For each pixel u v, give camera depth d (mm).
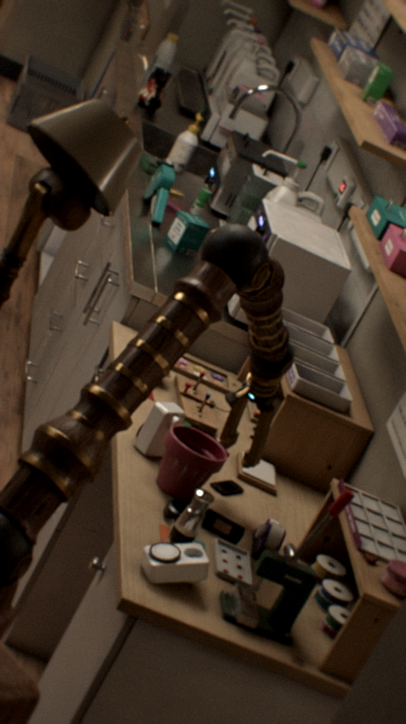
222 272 3453
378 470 4435
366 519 4024
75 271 5872
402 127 5065
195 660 3719
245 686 3748
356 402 4697
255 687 3750
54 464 3306
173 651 3708
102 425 3351
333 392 4659
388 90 5763
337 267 5006
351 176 5556
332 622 3913
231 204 5946
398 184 5224
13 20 9902
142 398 3405
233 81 7015
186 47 7698
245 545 4131
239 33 6997
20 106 9181
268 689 3754
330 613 3917
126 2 9525
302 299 5036
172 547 3785
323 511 4168
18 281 7321
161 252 5328
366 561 3824
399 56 5806
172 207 5770
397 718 2164
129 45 7636
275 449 4574
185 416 4592
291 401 4523
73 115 3128
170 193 5927
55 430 3316
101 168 3098
